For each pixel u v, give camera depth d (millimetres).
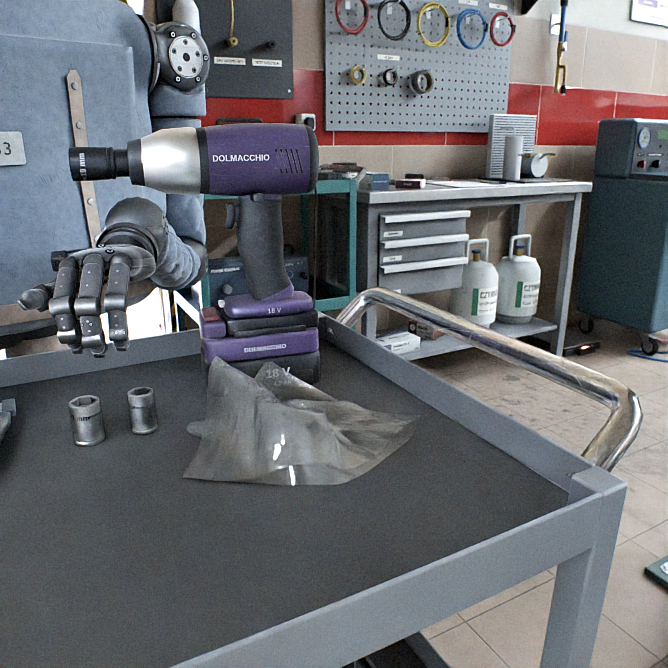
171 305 2291
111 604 326
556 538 365
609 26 2991
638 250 2926
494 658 1247
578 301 3314
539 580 1474
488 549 334
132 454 486
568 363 495
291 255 2255
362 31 2334
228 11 2078
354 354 710
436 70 2566
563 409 2420
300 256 2239
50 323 781
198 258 935
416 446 499
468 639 1298
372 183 2159
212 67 2108
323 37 2280
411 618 318
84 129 762
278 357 600
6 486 438
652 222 2834
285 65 2234
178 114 892
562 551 374
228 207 567
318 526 395
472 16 2558
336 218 2538
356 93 2400
